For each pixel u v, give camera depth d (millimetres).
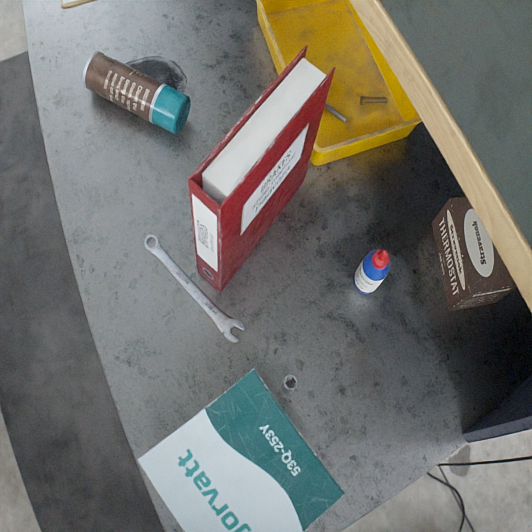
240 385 549
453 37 509
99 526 1166
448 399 763
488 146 503
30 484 1176
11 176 1673
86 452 1276
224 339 759
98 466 1263
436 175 980
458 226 829
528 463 1470
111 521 1184
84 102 923
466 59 500
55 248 1583
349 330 801
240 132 629
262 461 508
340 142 897
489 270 797
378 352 789
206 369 729
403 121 1027
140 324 744
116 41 1007
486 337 827
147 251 807
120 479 1258
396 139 997
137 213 837
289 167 760
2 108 1800
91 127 900
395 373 775
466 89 512
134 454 640
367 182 947
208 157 592
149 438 657
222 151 611
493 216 519
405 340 806
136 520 1203
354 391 750
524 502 1394
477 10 467
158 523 1213
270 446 519
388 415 737
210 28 1066
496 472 1446
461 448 1481
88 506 1190
